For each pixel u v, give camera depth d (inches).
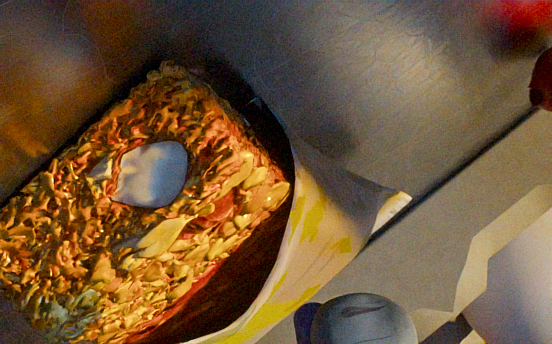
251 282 8.50
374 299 5.94
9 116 5.99
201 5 6.35
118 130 6.50
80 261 6.54
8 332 8.24
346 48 8.10
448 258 12.47
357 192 9.26
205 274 7.68
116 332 7.24
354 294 5.96
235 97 7.56
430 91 10.01
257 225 7.58
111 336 7.24
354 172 10.44
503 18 9.72
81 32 5.80
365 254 12.60
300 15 7.23
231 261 7.78
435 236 12.54
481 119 11.73
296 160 7.43
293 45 7.51
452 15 8.91
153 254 6.47
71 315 6.58
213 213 6.70
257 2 6.73
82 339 7.06
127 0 5.84
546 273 12.67
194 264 7.14
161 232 6.45
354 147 9.89
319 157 8.76
